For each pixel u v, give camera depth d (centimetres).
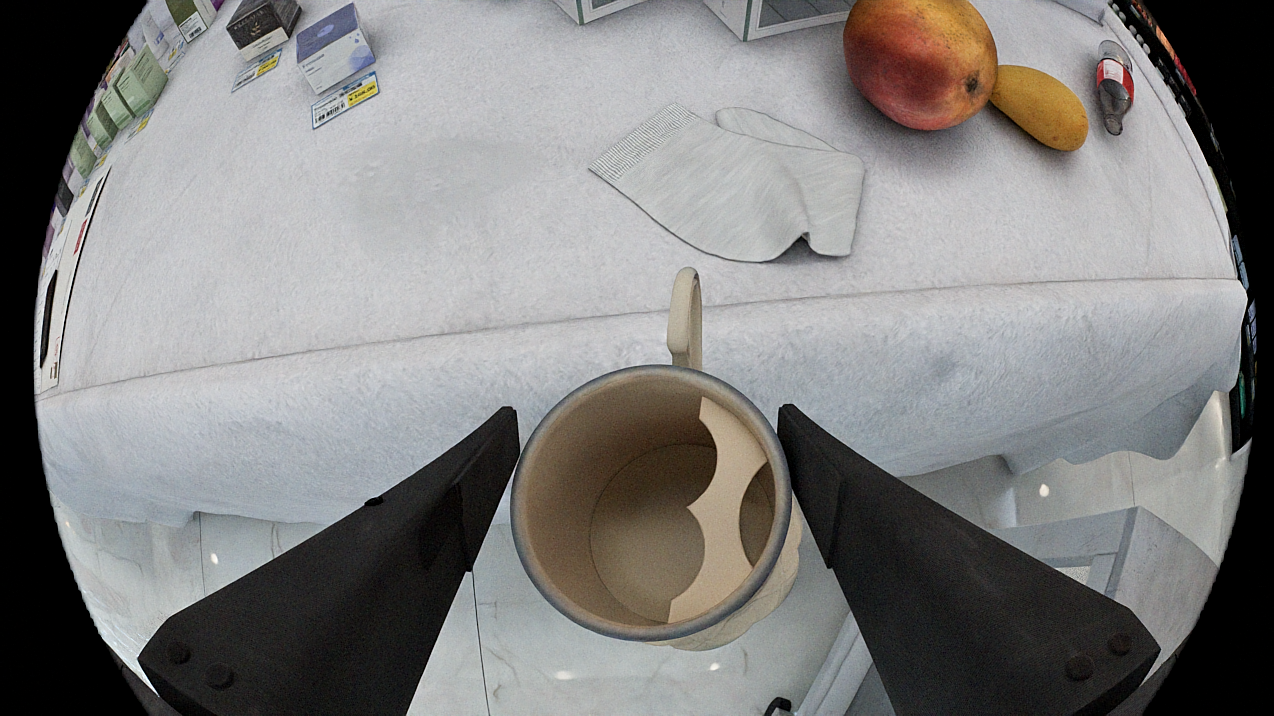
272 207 37.8
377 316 34.1
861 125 38.0
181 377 31.9
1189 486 94.1
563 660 94.0
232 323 34.5
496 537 101.9
